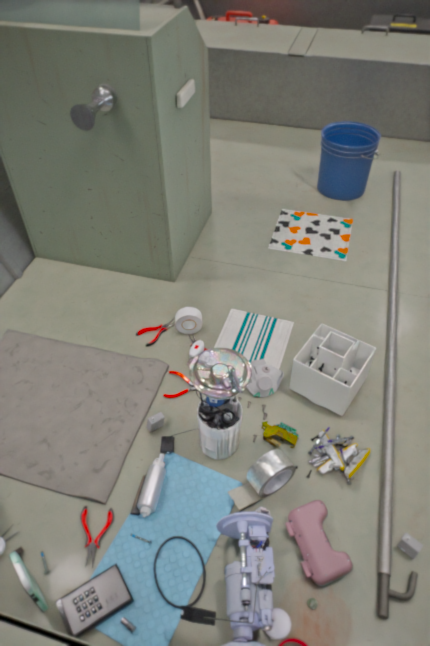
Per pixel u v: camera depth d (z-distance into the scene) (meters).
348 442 1.247
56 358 1.471
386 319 1.571
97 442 1.269
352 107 2.408
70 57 1.260
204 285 1.698
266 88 2.461
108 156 1.432
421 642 0.956
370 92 2.340
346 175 1.974
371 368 1.433
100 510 1.149
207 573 1.049
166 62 1.286
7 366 1.453
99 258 1.732
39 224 1.700
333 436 1.277
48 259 1.812
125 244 1.651
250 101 2.527
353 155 1.909
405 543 1.047
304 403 1.350
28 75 1.327
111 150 1.416
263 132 2.520
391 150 2.365
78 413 1.335
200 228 1.894
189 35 1.406
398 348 1.485
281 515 1.134
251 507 1.148
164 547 1.084
